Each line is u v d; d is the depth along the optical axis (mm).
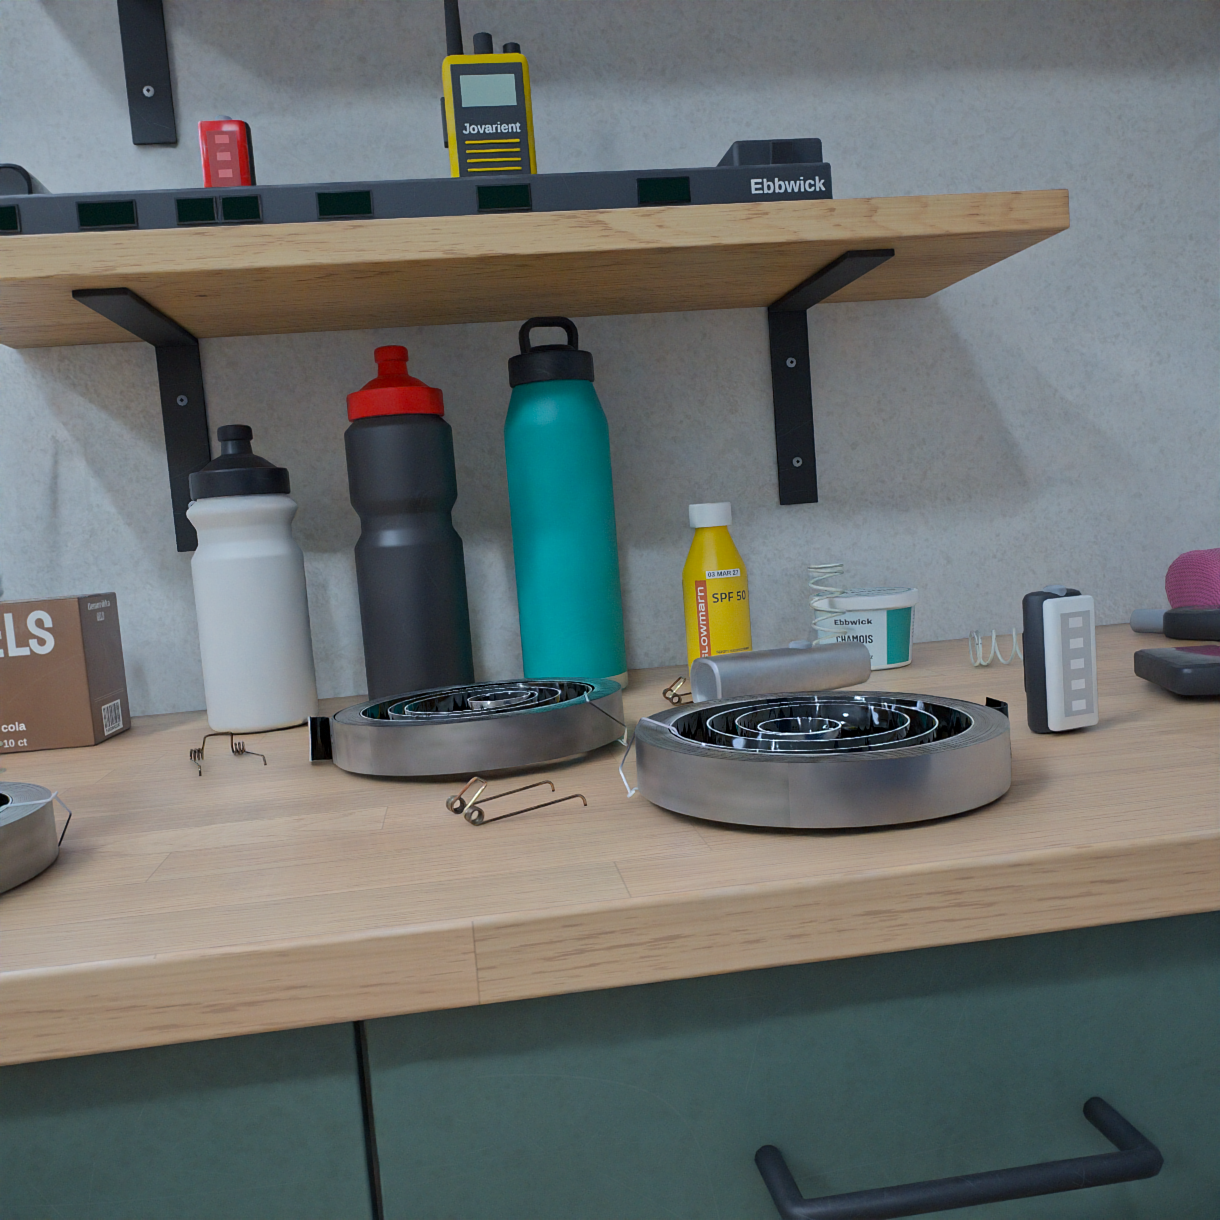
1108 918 408
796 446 951
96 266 661
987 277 967
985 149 958
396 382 770
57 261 658
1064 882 404
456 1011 406
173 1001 368
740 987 418
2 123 860
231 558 761
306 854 471
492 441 925
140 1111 394
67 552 890
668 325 936
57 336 834
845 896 394
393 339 909
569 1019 411
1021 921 403
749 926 391
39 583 889
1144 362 990
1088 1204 443
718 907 389
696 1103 420
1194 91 977
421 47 894
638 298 861
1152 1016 441
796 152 748
